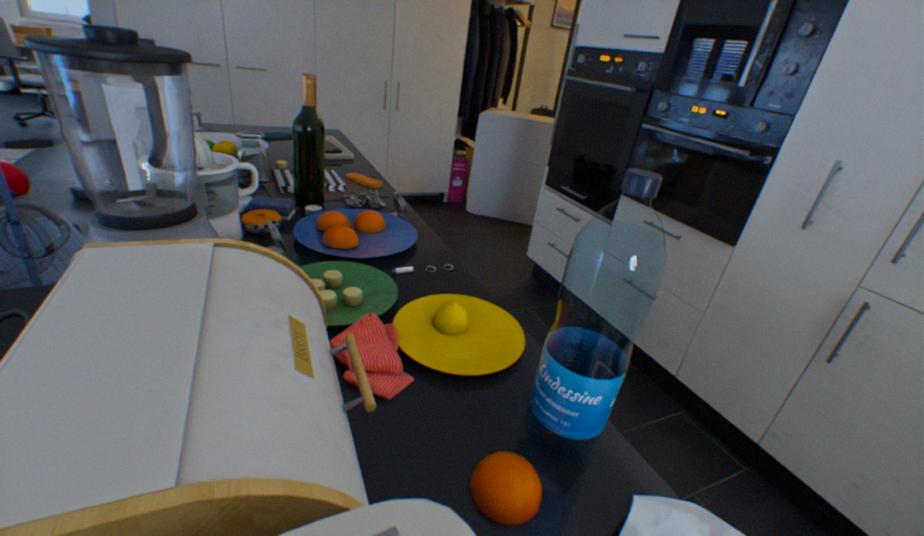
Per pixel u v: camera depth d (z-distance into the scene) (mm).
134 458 257
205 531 255
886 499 1266
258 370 359
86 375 309
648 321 1992
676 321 1857
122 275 426
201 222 602
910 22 1136
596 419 459
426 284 820
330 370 461
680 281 1822
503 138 3510
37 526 218
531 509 427
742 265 1584
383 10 3086
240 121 3030
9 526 217
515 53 3679
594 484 475
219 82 2875
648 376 2100
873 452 1284
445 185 3952
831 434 1377
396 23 3160
